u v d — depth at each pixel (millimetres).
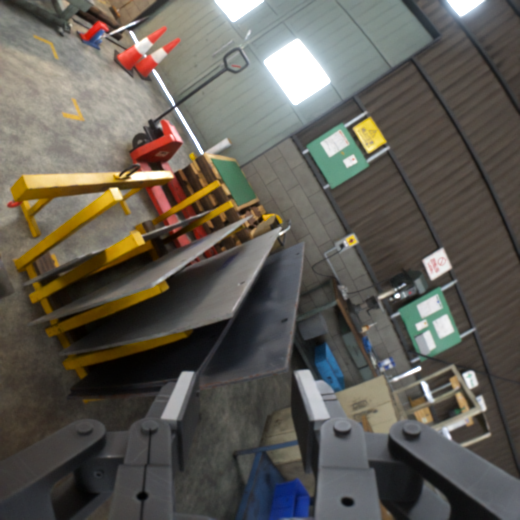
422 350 2870
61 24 2546
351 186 3470
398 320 3134
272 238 1552
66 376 995
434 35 2974
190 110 4435
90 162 1980
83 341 1010
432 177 3027
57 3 2636
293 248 1768
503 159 2639
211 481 1136
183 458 71
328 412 74
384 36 3318
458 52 2848
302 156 3720
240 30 4089
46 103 1886
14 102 1611
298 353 3194
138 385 768
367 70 3439
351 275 3340
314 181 3548
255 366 644
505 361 2452
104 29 2992
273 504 1053
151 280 776
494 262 2643
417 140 3108
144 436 64
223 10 4187
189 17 4436
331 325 3411
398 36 3245
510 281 2529
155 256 1945
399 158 3218
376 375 2478
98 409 1003
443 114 2977
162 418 75
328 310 3437
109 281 1526
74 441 59
